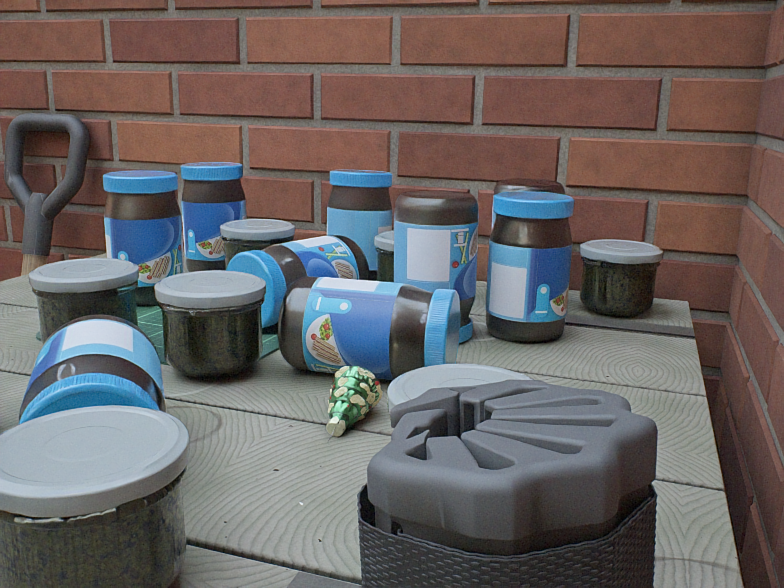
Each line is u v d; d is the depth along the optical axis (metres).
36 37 1.076
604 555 0.240
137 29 1.021
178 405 0.535
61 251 1.159
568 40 0.855
